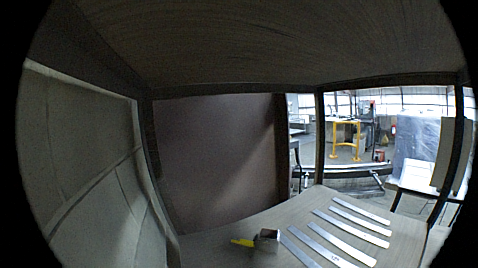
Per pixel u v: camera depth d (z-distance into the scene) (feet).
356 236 0.868
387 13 0.187
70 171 0.234
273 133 2.638
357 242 0.785
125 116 0.993
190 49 0.559
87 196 0.305
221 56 0.708
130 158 0.988
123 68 0.503
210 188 2.178
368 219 1.009
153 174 1.134
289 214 1.581
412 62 0.438
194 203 2.067
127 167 0.884
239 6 0.315
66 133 0.246
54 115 0.166
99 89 0.550
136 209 0.811
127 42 0.338
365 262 0.495
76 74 0.200
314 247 0.950
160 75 0.827
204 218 2.147
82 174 0.317
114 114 0.776
